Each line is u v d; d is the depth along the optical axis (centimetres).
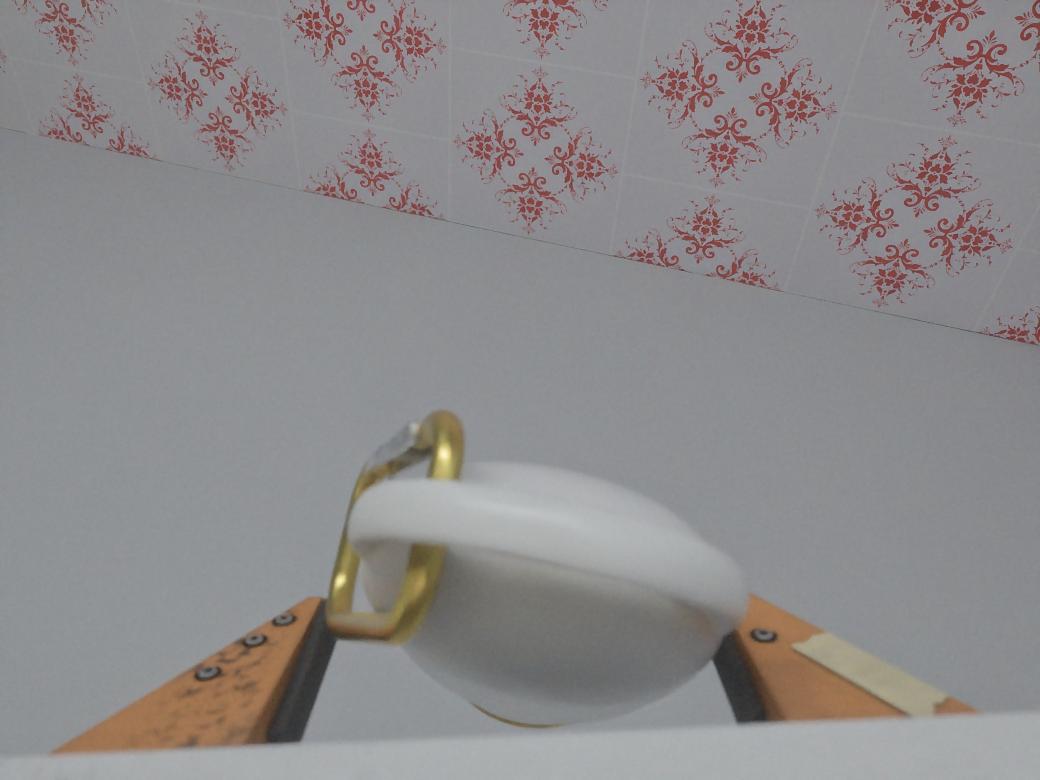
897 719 6.7
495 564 8.8
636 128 63.8
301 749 6.6
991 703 39.4
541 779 6.2
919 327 65.5
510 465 10.3
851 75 56.8
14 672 37.2
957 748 6.3
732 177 63.8
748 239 66.6
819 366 60.3
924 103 56.5
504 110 66.2
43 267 63.8
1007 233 60.1
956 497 50.4
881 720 6.6
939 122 57.0
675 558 7.9
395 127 70.1
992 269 62.1
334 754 6.5
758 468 51.2
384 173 73.2
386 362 57.2
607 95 62.9
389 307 62.6
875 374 60.0
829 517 48.3
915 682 9.8
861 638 41.8
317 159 74.5
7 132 82.9
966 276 63.0
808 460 52.1
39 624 39.2
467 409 53.8
